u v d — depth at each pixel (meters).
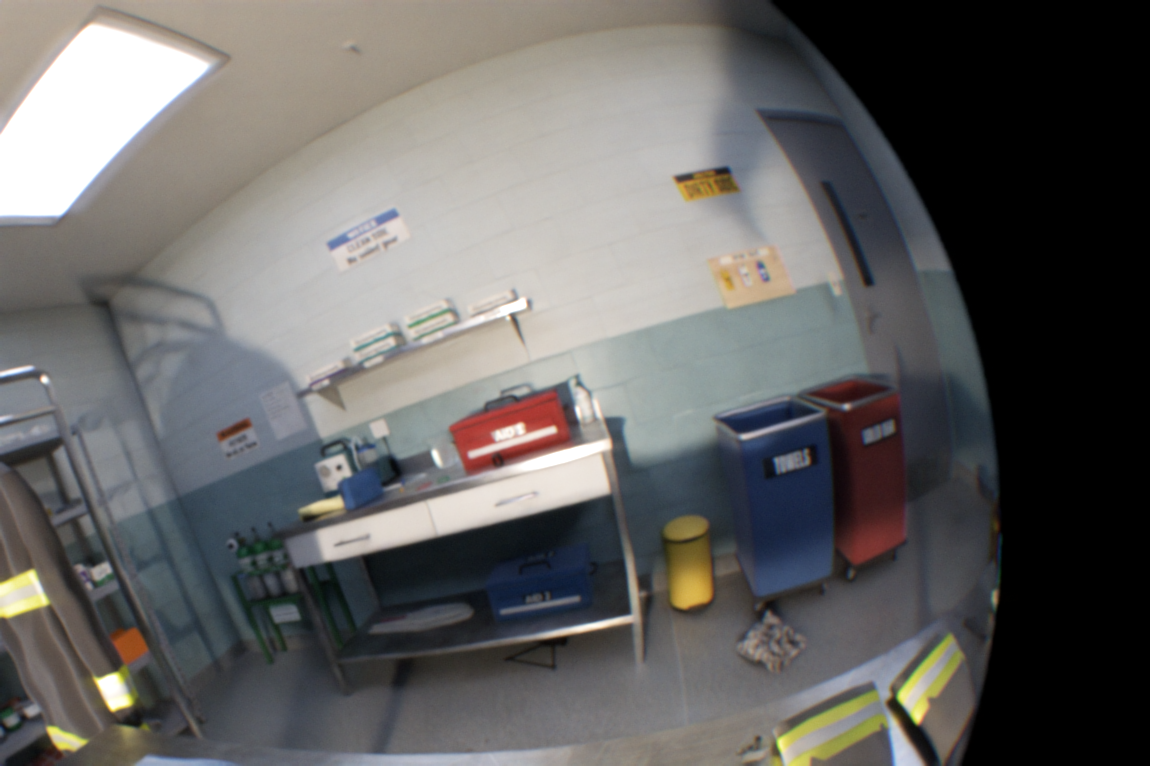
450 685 2.107
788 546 1.040
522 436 1.670
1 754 1.766
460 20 1.047
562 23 0.918
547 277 1.761
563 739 1.394
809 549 0.965
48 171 1.512
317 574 3.029
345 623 3.034
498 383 2.081
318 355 2.544
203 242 2.667
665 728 1.128
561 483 1.521
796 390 1.137
